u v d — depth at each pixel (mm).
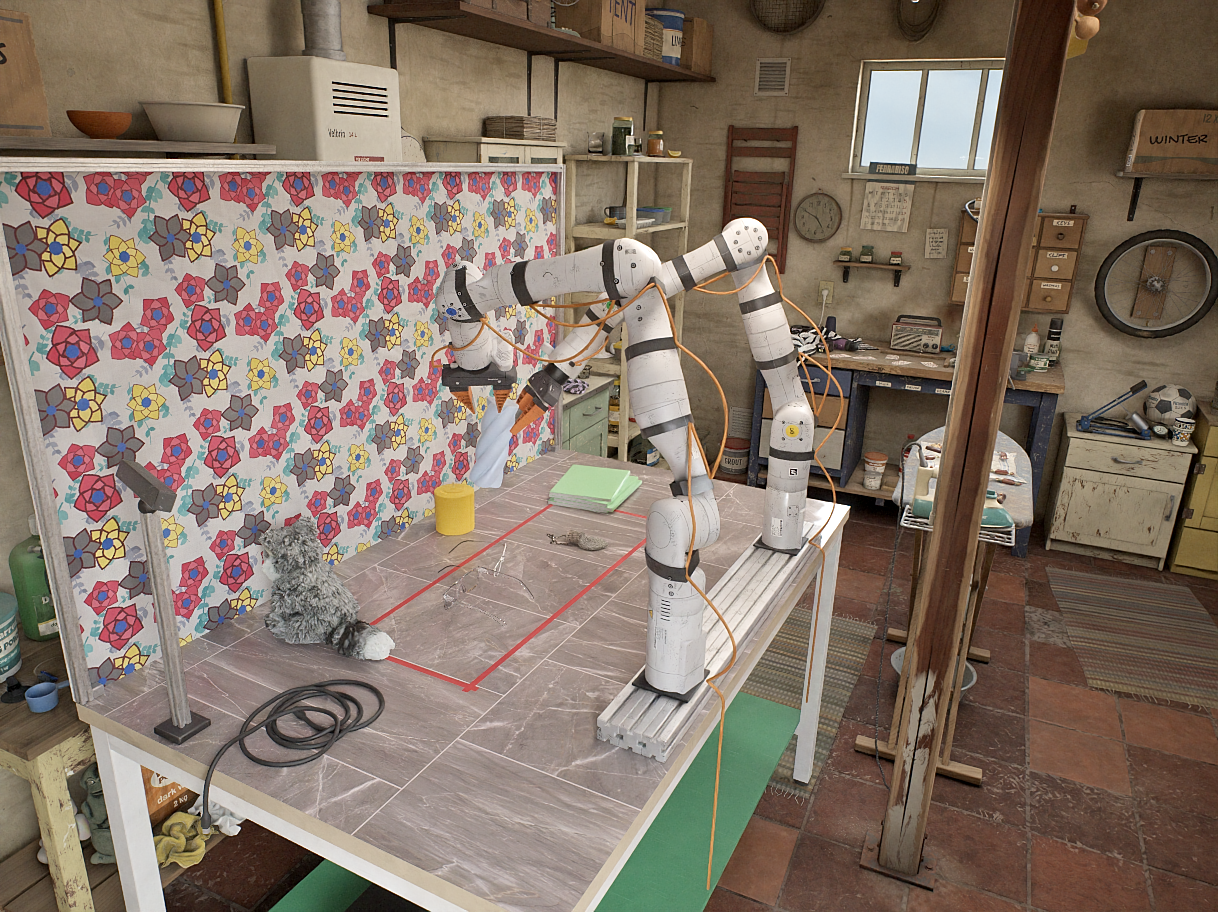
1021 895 2251
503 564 1965
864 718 2951
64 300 1308
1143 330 4112
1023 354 3891
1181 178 3765
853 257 4677
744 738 2460
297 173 1655
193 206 1472
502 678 1538
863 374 4284
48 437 1322
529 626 1710
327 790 1257
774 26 4505
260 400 1671
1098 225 4164
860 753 2775
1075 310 4307
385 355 1966
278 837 2366
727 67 4670
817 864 2331
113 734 1407
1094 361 4335
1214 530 3964
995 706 3039
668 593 1380
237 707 1437
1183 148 3745
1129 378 4292
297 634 1618
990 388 1864
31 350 1278
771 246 4843
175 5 2094
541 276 1410
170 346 1479
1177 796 2626
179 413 1518
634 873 1985
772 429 1905
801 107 4571
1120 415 4355
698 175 4901
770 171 4730
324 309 1777
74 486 1372
